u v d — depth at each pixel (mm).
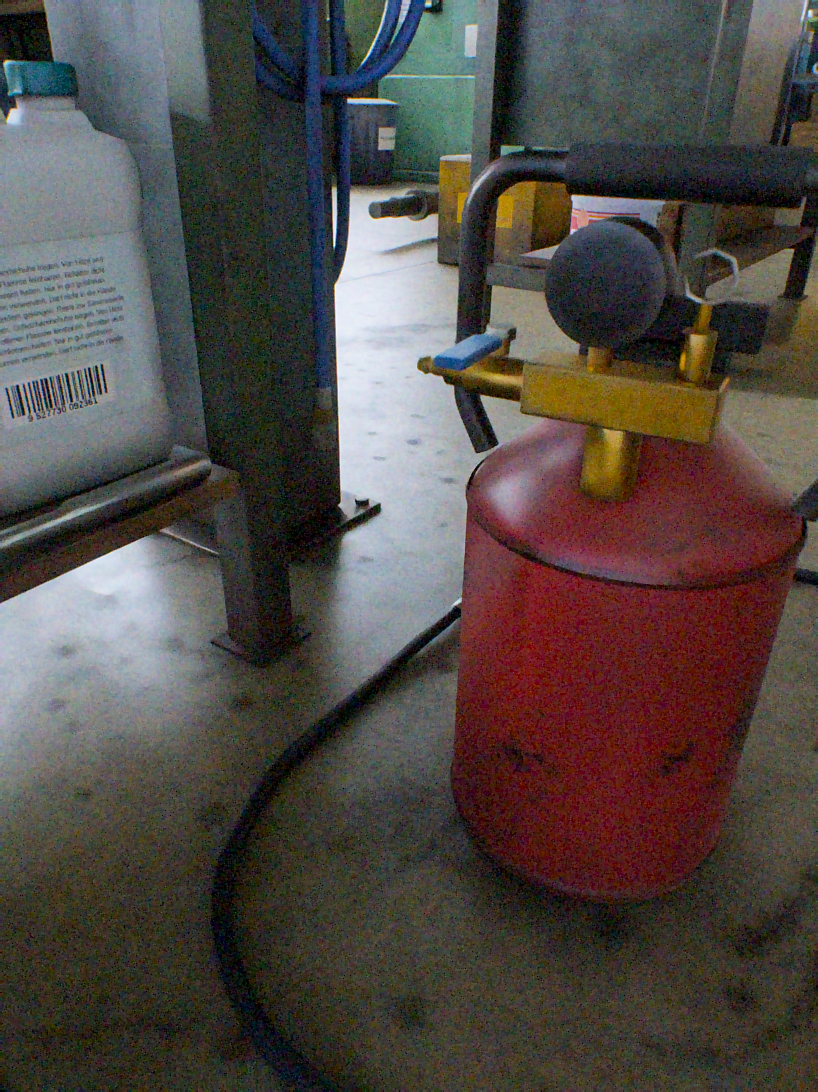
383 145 5241
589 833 469
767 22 1506
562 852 482
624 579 384
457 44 5238
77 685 707
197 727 662
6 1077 422
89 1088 418
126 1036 442
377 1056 434
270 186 769
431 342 1769
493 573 437
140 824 572
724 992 469
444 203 2575
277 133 758
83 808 584
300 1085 412
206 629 786
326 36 773
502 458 459
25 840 558
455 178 2519
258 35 663
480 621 462
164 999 460
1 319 520
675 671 409
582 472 392
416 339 1790
